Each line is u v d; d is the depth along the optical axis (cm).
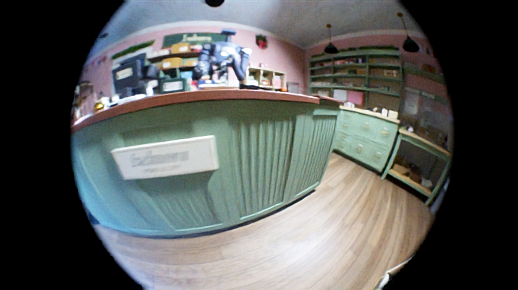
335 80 197.3
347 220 60.0
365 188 89.6
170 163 30.6
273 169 56.9
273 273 31.7
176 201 36.5
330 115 67.3
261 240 55.2
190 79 158.5
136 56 89.8
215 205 46.6
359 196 81.4
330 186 104.7
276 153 54.0
